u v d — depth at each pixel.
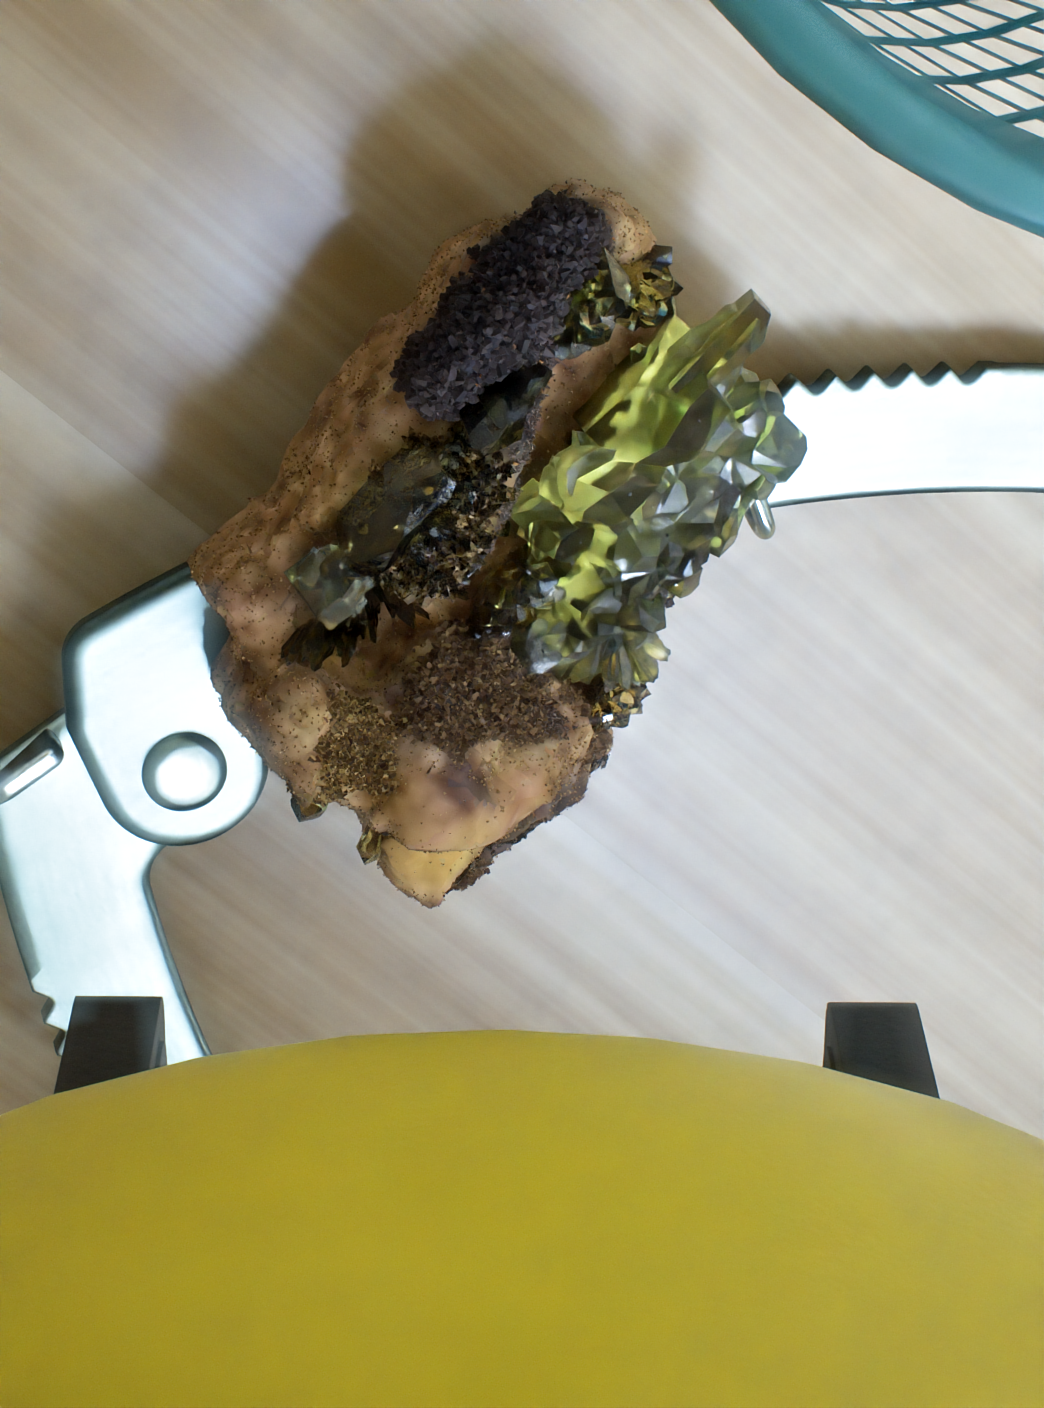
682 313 0.256
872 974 0.281
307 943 0.274
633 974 0.278
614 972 0.278
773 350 0.258
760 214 0.253
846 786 0.273
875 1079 0.156
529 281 0.230
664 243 0.254
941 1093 0.286
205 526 0.259
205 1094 0.128
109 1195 0.121
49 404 0.253
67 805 0.255
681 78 0.249
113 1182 0.122
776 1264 0.116
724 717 0.270
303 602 0.241
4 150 0.245
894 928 0.279
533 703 0.244
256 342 0.253
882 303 0.257
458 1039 0.131
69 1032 0.160
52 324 0.251
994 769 0.274
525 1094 0.125
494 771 0.244
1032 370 0.256
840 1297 0.114
